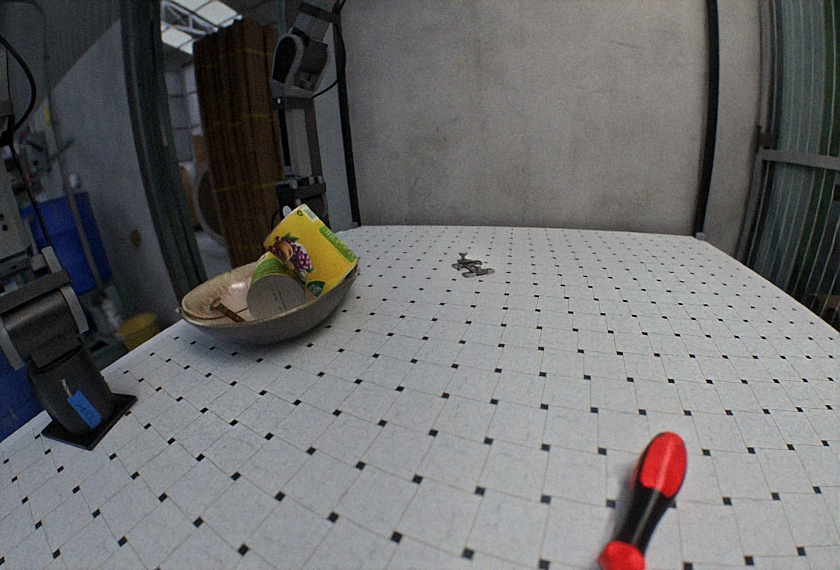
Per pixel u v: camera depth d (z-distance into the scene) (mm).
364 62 799
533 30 654
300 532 163
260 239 2616
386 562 147
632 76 629
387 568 144
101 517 143
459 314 419
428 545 157
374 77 810
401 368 321
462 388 288
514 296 457
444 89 778
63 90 1219
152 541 139
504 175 829
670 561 120
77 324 207
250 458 216
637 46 594
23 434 193
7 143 183
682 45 554
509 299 449
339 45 739
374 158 910
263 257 430
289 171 542
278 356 348
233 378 310
